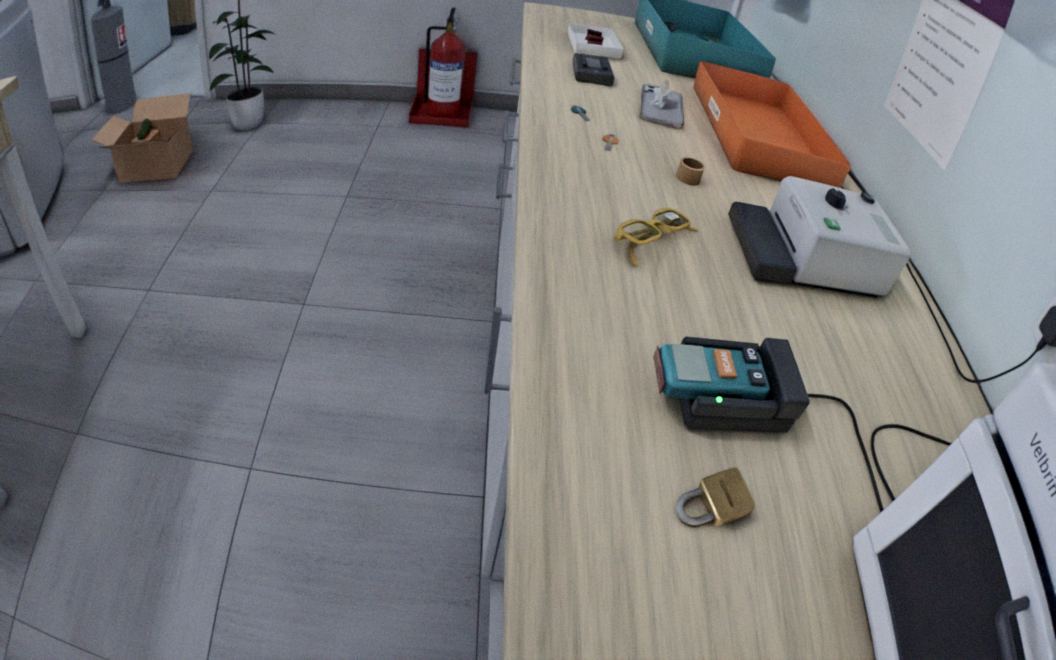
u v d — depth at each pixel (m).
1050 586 0.342
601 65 1.030
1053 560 0.211
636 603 0.395
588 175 0.779
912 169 0.762
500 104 2.828
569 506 0.447
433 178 2.342
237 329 1.679
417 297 1.866
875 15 0.816
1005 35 0.508
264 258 1.908
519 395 0.515
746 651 0.372
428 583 1.249
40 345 1.500
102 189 2.104
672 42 1.065
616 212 0.726
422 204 2.210
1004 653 0.195
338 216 2.109
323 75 2.688
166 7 3.113
